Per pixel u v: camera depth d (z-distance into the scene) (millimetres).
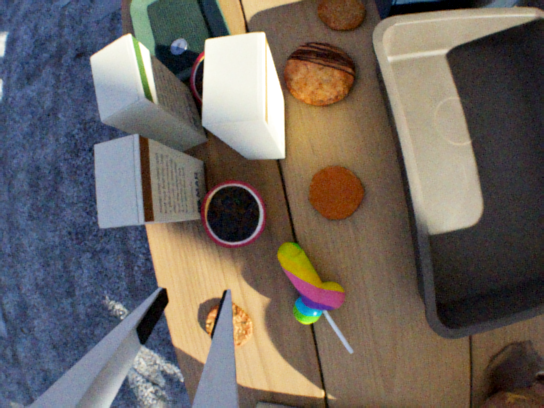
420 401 248
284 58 280
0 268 1520
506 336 230
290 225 280
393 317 257
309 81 262
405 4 220
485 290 233
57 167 1395
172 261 304
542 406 158
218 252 293
